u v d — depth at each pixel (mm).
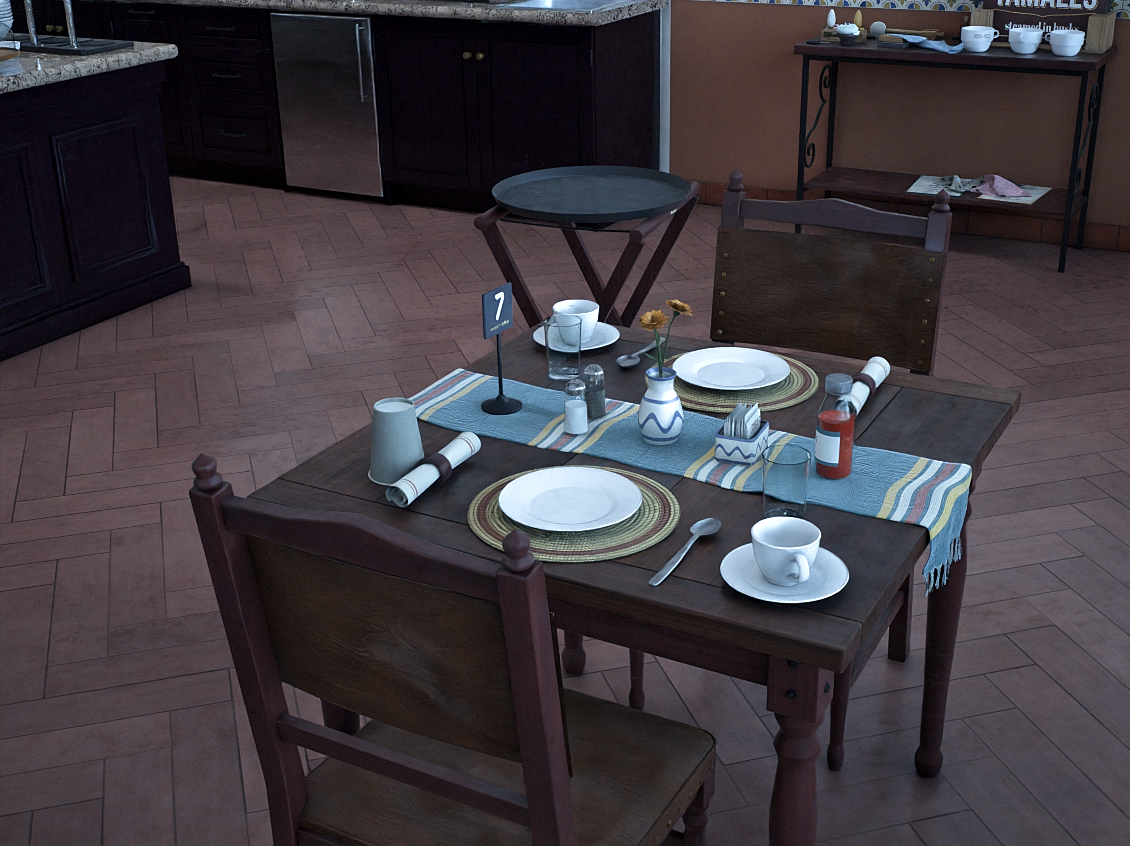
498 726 1576
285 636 1692
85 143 4929
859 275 2714
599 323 2652
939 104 5803
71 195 4916
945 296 5173
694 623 1719
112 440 4120
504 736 1582
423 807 1834
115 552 3480
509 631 1441
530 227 6176
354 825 1808
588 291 5321
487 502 1991
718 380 2383
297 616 1653
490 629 1502
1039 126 5639
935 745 2569
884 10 5775
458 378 2443
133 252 5207
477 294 5317
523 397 2359
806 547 1714
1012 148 5722
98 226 5048
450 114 6212
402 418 2034
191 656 3035
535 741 1508
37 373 4644
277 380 4537
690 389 2367
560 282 5432
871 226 2674
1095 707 2790
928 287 2639
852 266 2716
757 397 2328
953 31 5671
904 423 2226
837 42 5611
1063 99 5558
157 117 5203
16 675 2982
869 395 2292
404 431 2040
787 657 1669
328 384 4495
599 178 3556
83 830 2514
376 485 2060
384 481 2061
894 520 1920
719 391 2356
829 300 2754
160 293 5346
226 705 2863
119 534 3569
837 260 2726
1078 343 4689
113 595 3285
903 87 5850
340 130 6542
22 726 2811
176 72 6907
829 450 2019
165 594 3284
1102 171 5583
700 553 1848
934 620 2464
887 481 2032
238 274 5623
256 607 1683
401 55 6227
